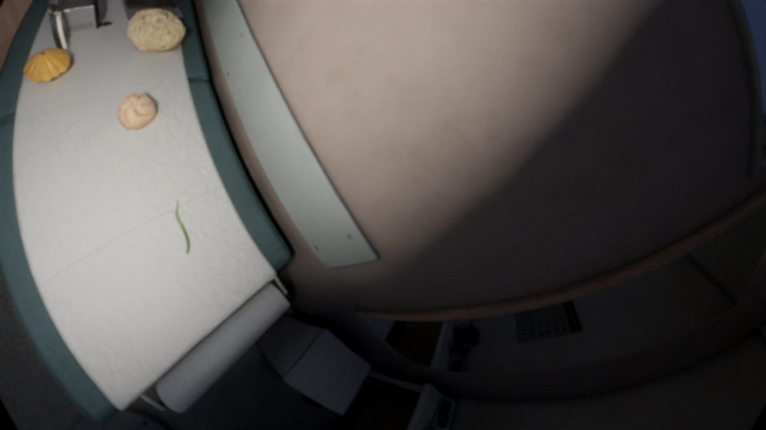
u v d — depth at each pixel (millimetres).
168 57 225
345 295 505
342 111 258
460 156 215
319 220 375
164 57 213
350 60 215
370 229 335
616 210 128
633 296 119
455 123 200
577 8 66
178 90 264
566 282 199
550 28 96
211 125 349
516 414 397
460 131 202
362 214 328
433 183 247
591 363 196
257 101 318
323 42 215
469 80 169
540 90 136
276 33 236
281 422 491
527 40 116
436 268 307
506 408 454
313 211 372
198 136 313
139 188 176
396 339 479
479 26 132
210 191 321
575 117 126
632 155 96
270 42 250
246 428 354
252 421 399
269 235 421
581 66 97
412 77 196
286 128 310
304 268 554
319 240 409
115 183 130
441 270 304
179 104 269
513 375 367
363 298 465
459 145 210
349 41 201
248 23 247
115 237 118
